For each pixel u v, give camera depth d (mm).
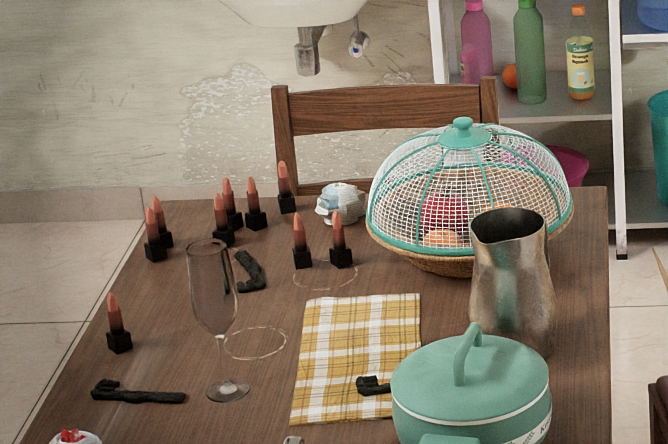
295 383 2104
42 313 3927
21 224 4416
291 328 2242
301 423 2008
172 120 4281
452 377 1875
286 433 1995
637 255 4026
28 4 4162
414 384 1873
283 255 2455
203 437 1997
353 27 4145
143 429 2023
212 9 4143
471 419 1823
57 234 4342
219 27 4163
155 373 2149
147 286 2386
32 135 4320
